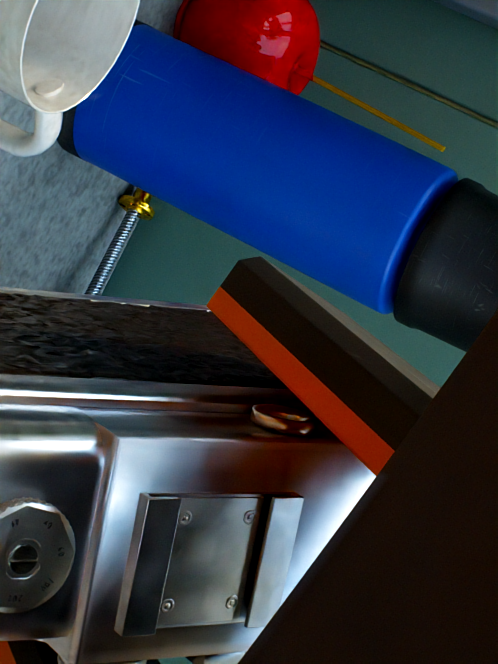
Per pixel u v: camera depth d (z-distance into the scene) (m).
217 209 0.669
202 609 0.158
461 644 0.103
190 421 0.158
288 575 0.165
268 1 0.737
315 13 0.762
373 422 0.138
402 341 0.812
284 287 0.166
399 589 0.110
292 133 0.651
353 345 0.149
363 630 0.111
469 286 0.620
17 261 0.740
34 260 0.756
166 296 0.857
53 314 0.193
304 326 0.157
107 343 0.181
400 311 0.645
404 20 0.828
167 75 0.672
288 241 0.655
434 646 0.105
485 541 0.106
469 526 0.108
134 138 0.674
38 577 0.142
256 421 0.163
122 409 0.157
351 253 0.639
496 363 0.114
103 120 0.679
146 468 0.149
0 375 0.153
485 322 0.622
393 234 0.629
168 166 0.671
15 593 0.141
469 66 0.814
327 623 0.114
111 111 0.676
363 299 0.656
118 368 0.168
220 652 0.162
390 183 0.635
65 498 0.146
